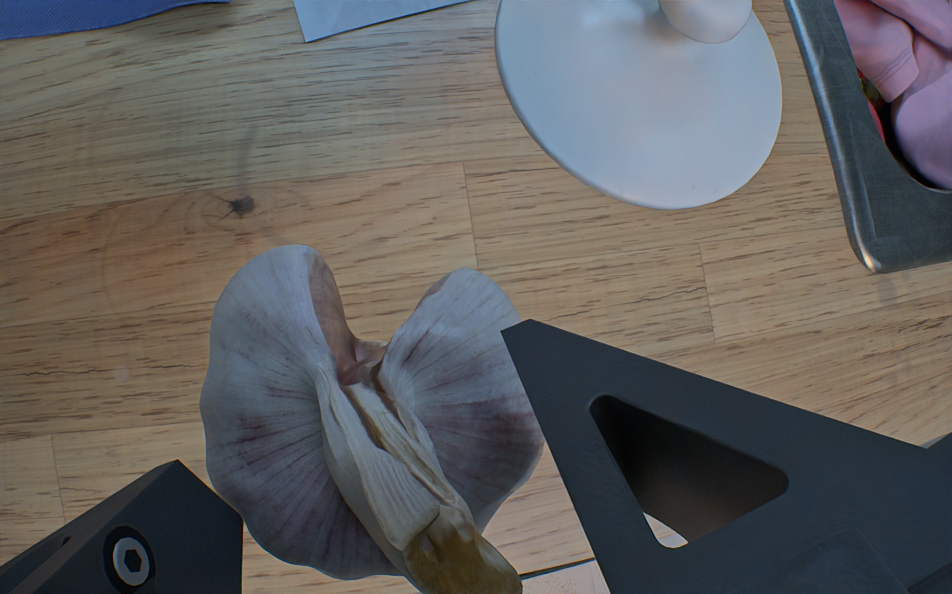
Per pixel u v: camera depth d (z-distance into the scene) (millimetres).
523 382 59
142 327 180
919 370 232
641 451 56
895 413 226
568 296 207
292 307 70
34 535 162
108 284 180
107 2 190
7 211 175
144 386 177
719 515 53
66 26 187
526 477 82
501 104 213
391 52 208
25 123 181
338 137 201
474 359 75
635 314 210
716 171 112
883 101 439
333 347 83
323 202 197
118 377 176
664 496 59
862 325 228
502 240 205
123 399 175
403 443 58
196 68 195
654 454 54
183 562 58
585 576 287
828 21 248
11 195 176
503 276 204
